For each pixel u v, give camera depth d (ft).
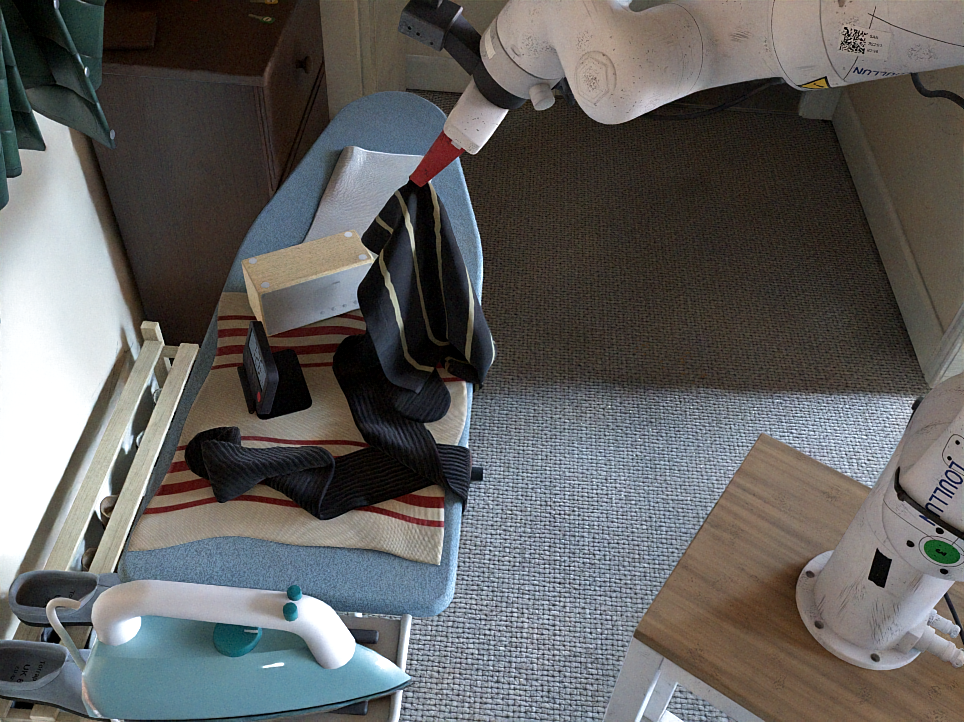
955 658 2.797
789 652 2.891
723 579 3.056
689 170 9.610
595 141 9.895
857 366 7.770
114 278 6.203
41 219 5.163
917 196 8.224
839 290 8.424
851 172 9.681
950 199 7.623
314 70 6.725
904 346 7.963
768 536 3.181
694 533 6.551
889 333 8.066
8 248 4.842
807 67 1.976
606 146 9.840
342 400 3.548
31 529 5.331
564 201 9.142
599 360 7.670
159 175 5.721
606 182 9.395
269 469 3.207
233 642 2.619
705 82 2.497
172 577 3.003
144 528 3.119
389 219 3.279
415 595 3.000
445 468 3.310
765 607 2.994
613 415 7.266
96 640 2.647
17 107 4.081
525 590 6.175
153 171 5.702
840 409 7.428
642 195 9.273
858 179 9.477
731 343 7.885
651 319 8.040
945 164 7.758
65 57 4.065
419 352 3.665
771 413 7.362
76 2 4.227
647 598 6.180
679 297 8.253
